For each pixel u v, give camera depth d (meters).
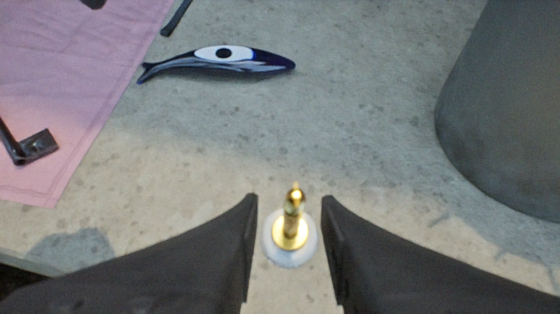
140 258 0.083
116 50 0.387
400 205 0.292
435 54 0.392
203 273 0.076
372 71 0.376
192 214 0.285
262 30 0.410
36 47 0.387
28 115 0.336
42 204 0.287
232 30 0.409
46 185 0.296
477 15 0.431
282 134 0.329
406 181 0.304
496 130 0.260
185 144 0.322
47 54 0.381
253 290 0.254
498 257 0.269
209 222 0.109
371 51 0.393
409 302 0.067
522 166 0.258
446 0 0.447
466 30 0.415
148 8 0.428
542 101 0.225
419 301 0.067
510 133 0.252
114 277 0.074
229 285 0.076
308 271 0.262
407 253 0.089
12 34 0.398
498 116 0.255
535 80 0.223
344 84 0.365
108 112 0.340
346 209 0.126
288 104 0.350
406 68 0.379
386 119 0.341
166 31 0.397
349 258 0.092
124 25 0.410
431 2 0.444
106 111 0.340
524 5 0.217
